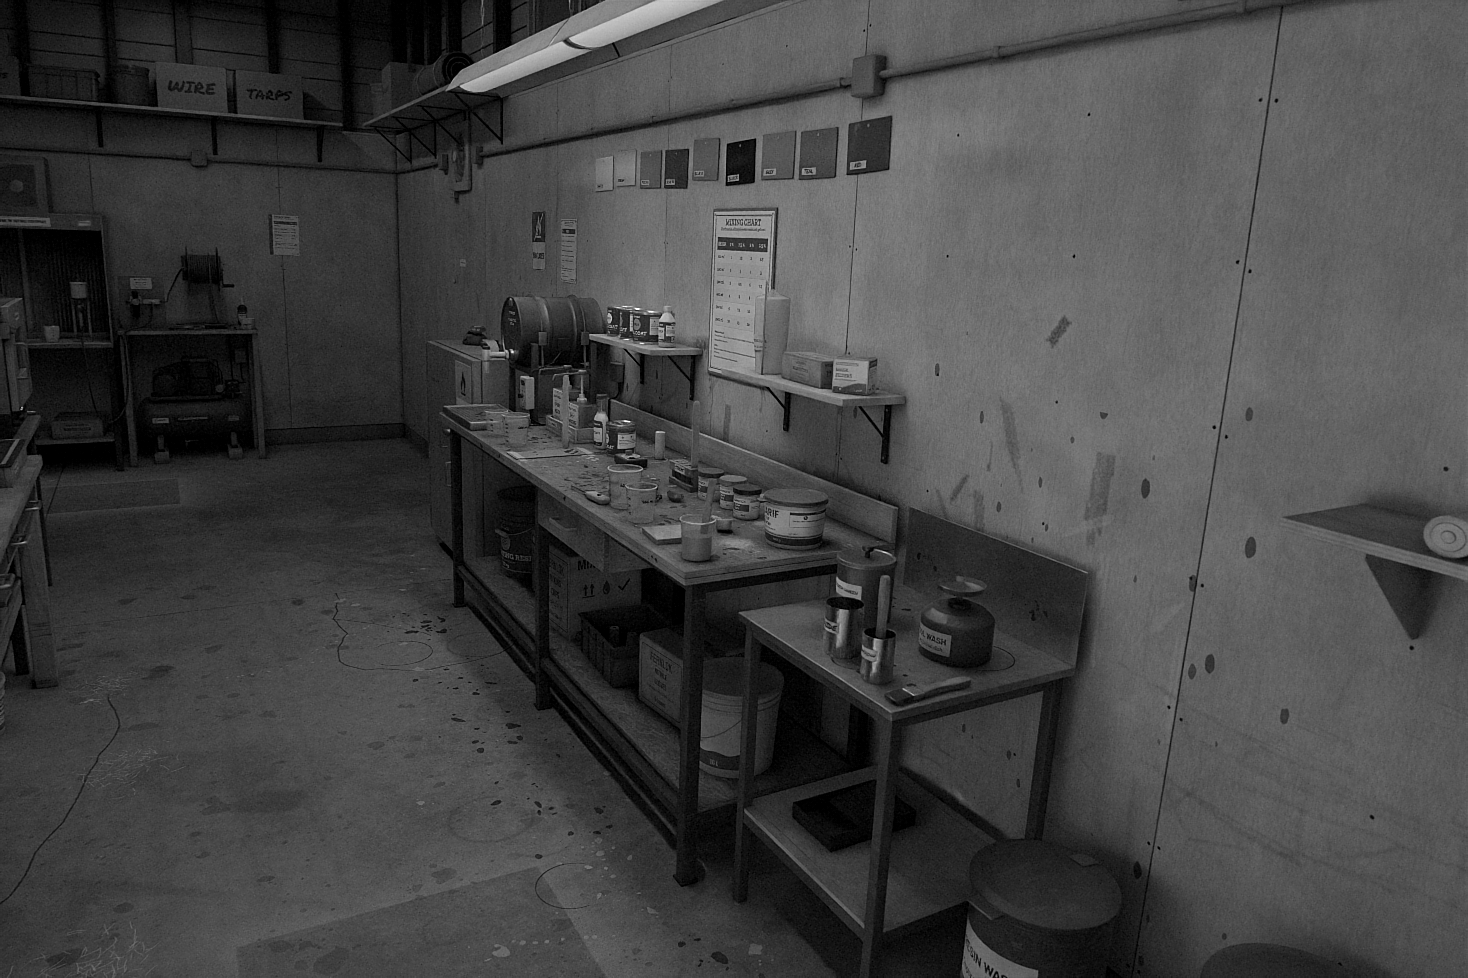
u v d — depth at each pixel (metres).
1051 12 2.172
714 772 2.810
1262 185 1.790
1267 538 1.835
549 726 3.511
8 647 3.924
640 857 2.783
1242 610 1.890
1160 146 1.966
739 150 3.339
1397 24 1.571
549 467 3.457
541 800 3.044
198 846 2.727
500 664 4.002
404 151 7.576
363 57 7.645
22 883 2.529
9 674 3.692
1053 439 2.266
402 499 6.408
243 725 3.408
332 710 3.548
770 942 2.462
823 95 2.918
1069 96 2.149
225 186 7.285
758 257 3.284
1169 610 2.033
